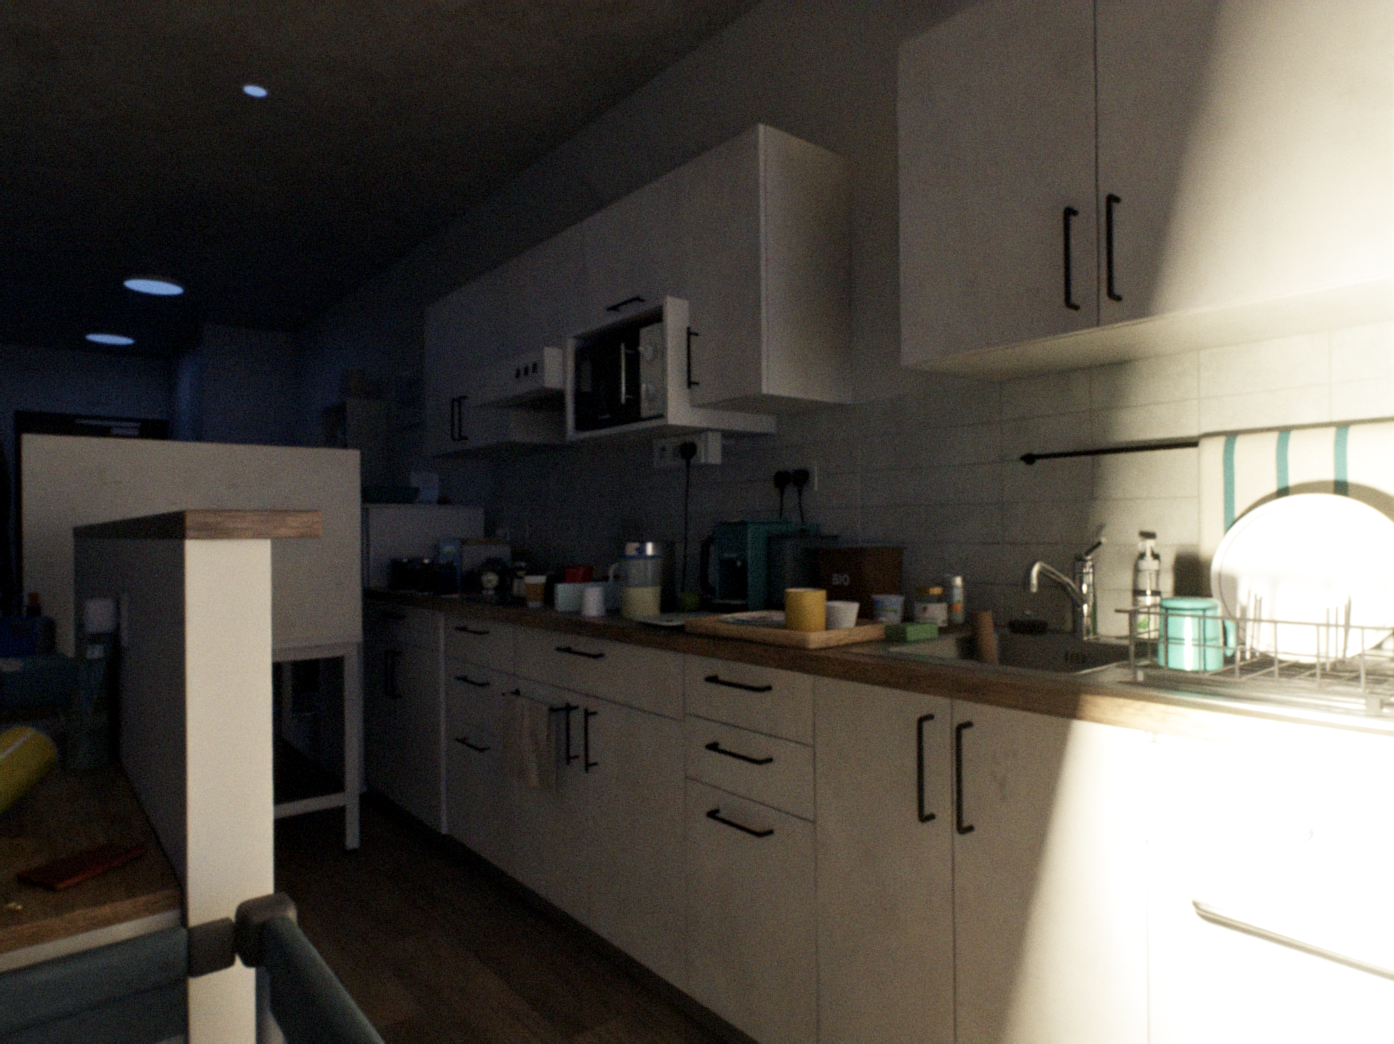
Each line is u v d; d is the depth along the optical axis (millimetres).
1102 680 1223
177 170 3581
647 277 2368
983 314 1555
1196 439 1573
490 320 3137
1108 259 1342
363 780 3474
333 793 2902
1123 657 1558
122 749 1333
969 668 1322
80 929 814
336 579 2895
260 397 6376
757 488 2494
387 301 4921
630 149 3002
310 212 4065
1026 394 1834
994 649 1685
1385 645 1359
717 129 2635
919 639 1645
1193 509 1577
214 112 3093
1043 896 1208
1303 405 1443
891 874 1416
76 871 893
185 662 854
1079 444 1744
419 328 4543
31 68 2789
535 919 2432
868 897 1454
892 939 1415
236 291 5372
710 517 2664
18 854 963
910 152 1678
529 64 2797
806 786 1566
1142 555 1649
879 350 2151
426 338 3615
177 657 894
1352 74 1127
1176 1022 1064
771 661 1579
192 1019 854
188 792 854
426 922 2421
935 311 1635
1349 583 1247
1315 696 1105
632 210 2423
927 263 1649
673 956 1883
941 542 2004
